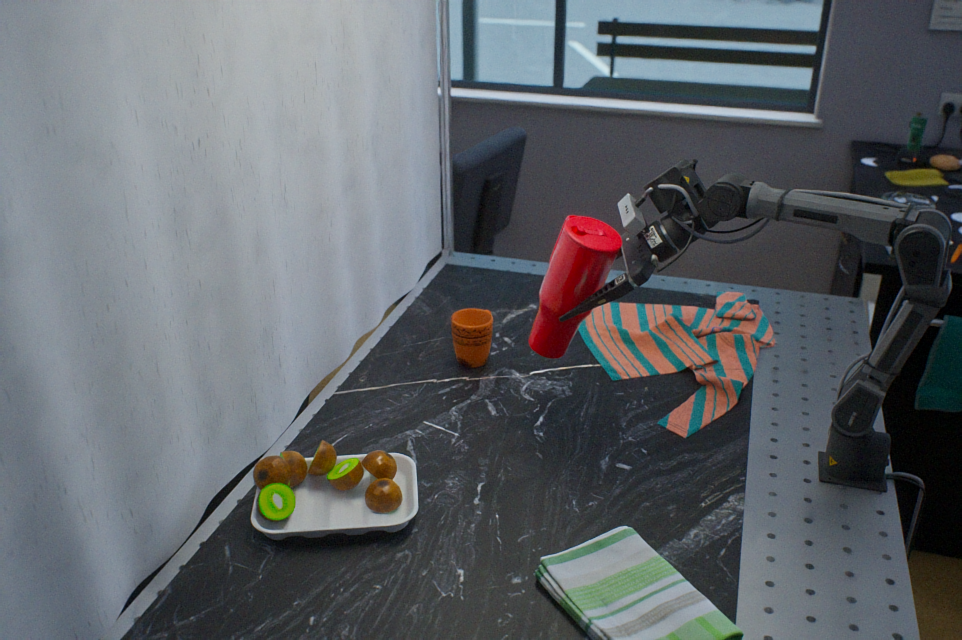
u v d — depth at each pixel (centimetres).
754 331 185.2
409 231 199.7
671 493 137.8
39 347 96.5
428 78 202.3
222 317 132.6
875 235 123.8
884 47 308.5
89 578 109.1
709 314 192.4
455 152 377.9
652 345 178.2
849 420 134.5
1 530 95.8
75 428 104.2
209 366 131.6
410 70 189.4
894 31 305.4
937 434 236.9
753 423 155.5
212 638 112.2
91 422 107.5
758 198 130.6
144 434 116.6
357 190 172.8
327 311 166.9
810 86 330.0
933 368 221.3
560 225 376.7
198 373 129.3
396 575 122.1
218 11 120.3
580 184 366.0
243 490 139.5
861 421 133.6
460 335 169.1
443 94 206.7
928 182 278.9
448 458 146.3
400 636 112.4
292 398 156.2
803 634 112.6
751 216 132.5
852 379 139.4
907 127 317.0
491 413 158.4
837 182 332.8
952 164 289.3
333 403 161.6
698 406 159.6
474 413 158.4
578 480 140.9
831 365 173.5
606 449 148.4
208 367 131.4
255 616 115.5
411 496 134.0
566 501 136.2
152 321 115.4
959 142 313.6
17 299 92.6
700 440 150.5
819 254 346.5
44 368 97.6
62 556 104.5
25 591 100.5
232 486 158.7
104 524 111.7
